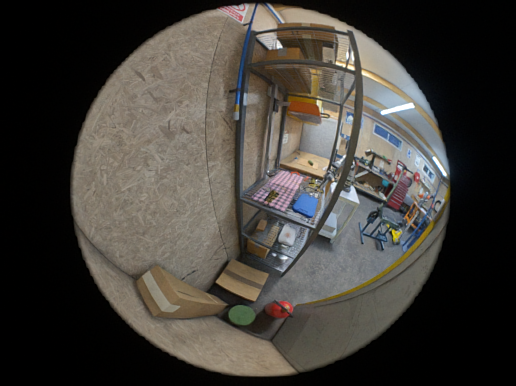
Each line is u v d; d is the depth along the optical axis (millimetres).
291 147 1508
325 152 1774
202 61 166
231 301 714
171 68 108
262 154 842
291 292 834
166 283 171
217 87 297
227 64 248
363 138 2265
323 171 1146
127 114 88
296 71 315
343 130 2529
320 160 1531
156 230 284
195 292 322
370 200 2451
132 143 144
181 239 408
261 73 431
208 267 655
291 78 419
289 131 1218
